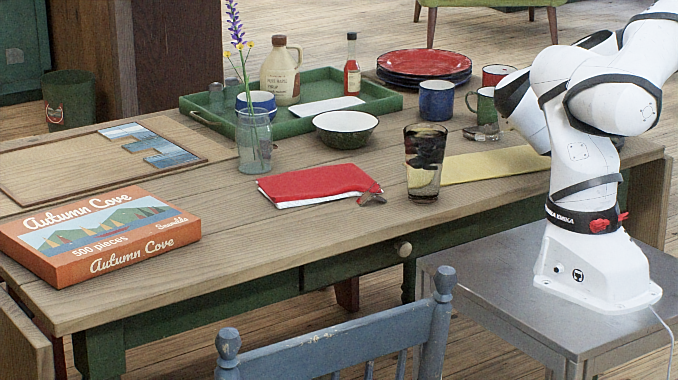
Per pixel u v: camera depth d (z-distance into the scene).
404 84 2.936
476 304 1.901
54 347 2.832
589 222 1.860
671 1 1.845
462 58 3.051
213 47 4.880
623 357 1.789
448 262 2.002
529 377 3.072
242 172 2.423
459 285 1.926
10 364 1.956
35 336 1.850
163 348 3.201
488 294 1.892
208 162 2.461
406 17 6.695
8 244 2.025
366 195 2.264
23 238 2.008
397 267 3.677
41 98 5.241
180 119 2.735
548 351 1.773
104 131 2.623
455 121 2.732
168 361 3.138
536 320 1.812
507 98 2.165
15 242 2.000
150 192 2.319
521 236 2.103
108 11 4.563
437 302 1.659
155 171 2.393
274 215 2.219
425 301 1.656
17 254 2.007
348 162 2.480
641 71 1.752
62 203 2.265
